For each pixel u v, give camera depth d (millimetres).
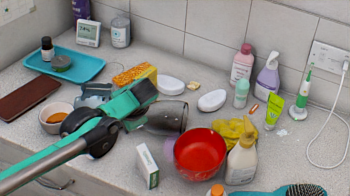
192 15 1126
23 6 1014
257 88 1088
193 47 1181
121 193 798
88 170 807
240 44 1123
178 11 1134
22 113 894
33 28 1073
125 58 1145
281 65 1114
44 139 851
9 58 1022
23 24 1034
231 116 1024
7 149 922
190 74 1140
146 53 1185
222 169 875
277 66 1054
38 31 1095
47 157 405
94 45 1152
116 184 793
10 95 918
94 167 816
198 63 1193
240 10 1069
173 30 1173
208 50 1168
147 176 787
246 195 812
